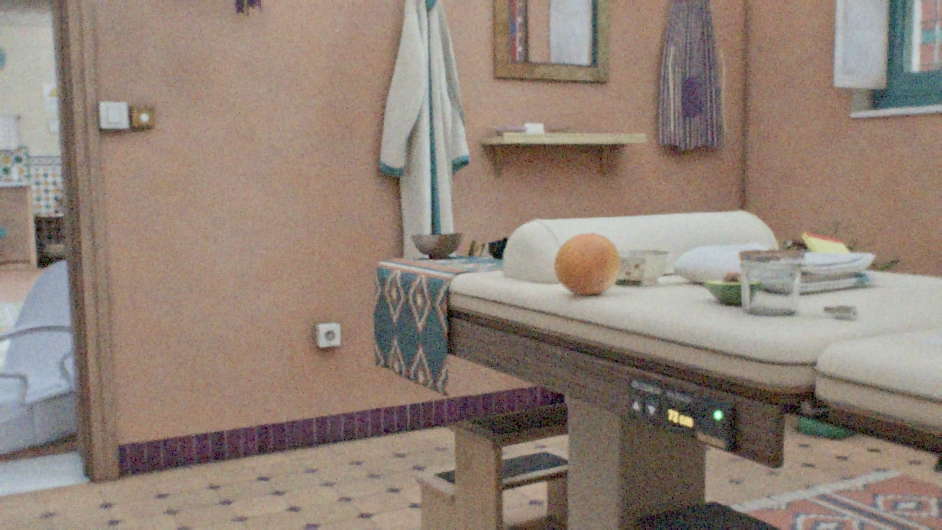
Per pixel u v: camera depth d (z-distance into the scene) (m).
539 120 3.504
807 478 2.777
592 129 3.437
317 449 3.146
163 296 2.906
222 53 2.930
